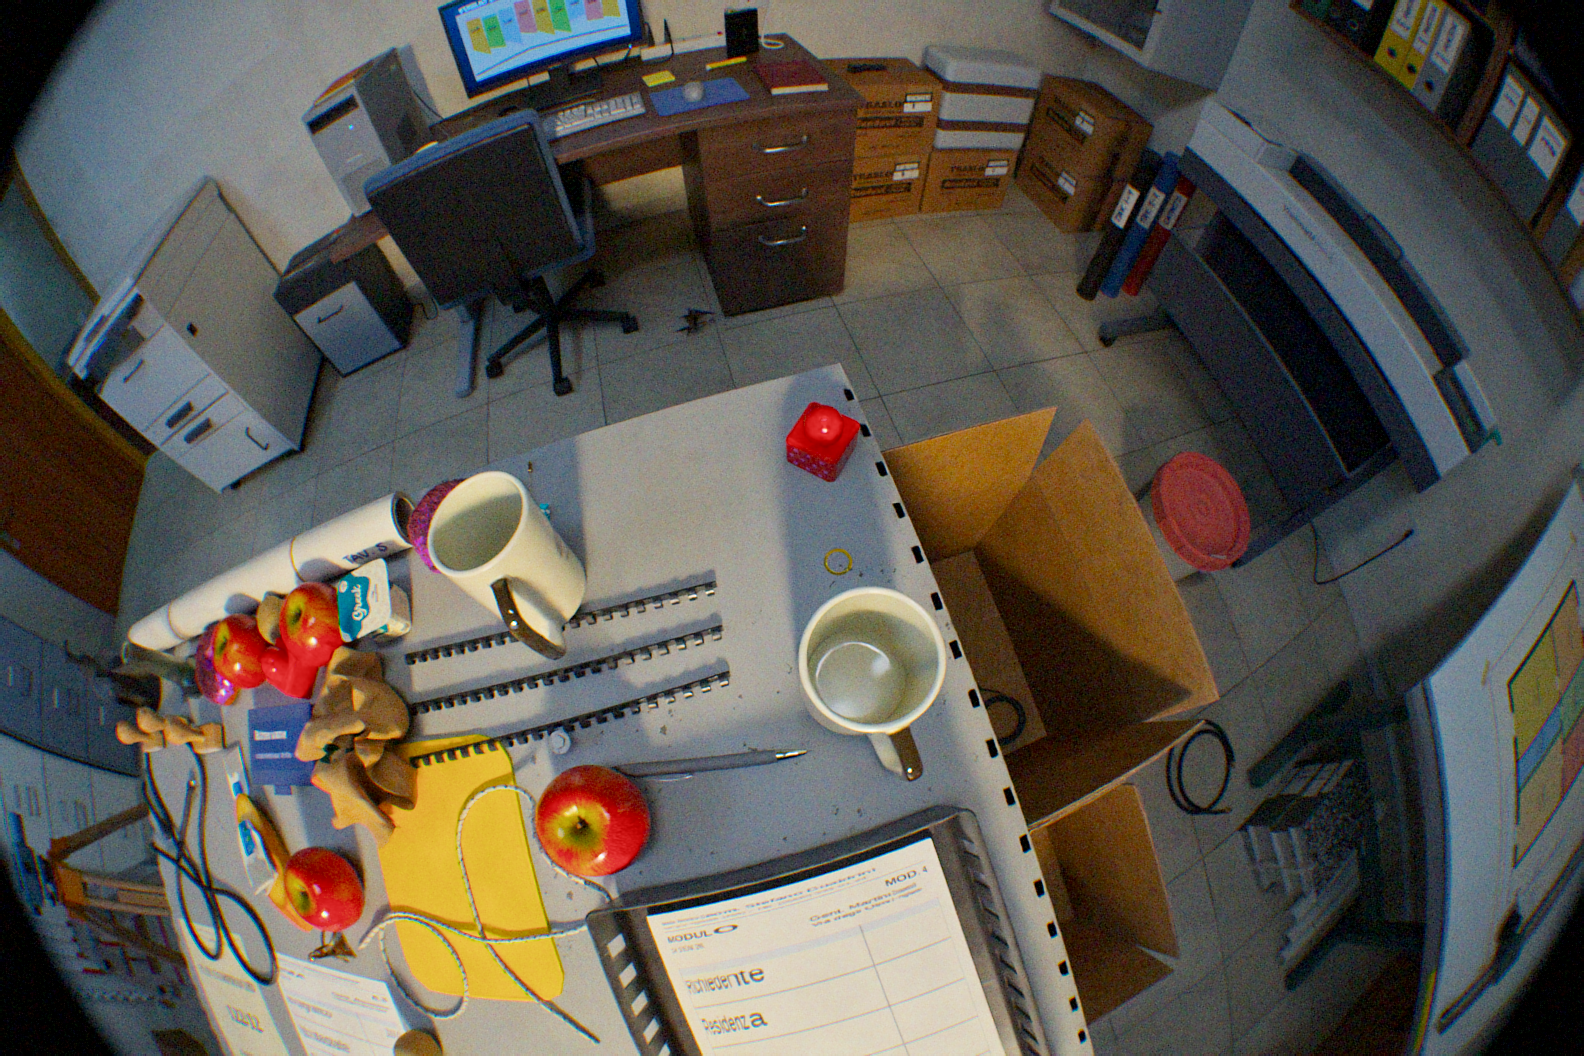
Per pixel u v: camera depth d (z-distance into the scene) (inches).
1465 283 20.86
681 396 61.68
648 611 16.11
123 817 13.95
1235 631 49.43
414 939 10.95
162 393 34.29
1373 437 35.19
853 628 15.11
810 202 53.21
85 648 34.25
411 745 13.85
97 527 42.00
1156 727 27.91
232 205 38.13
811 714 14.32
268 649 12.86
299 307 50.42
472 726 14.39
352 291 53.68
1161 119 57.02
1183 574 47.94
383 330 61.86
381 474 57.76
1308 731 40.89
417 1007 9.68
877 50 59.93
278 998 8.03
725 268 58.40
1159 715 29.37
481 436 59.78
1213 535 44.41
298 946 9.70
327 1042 7.74
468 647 15.11
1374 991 21.00
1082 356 65.32
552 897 12.33
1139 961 25.33
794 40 51.06
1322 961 28.71
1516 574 13.59
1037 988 11.03
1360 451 37.28
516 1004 10.54
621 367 63.67
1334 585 51.17
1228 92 42.62
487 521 14.46
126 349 28.34
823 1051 10.21
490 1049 9.53
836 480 17.98
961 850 12.65
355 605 13.81
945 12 54.74
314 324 54.14
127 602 46.87
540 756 14.15
